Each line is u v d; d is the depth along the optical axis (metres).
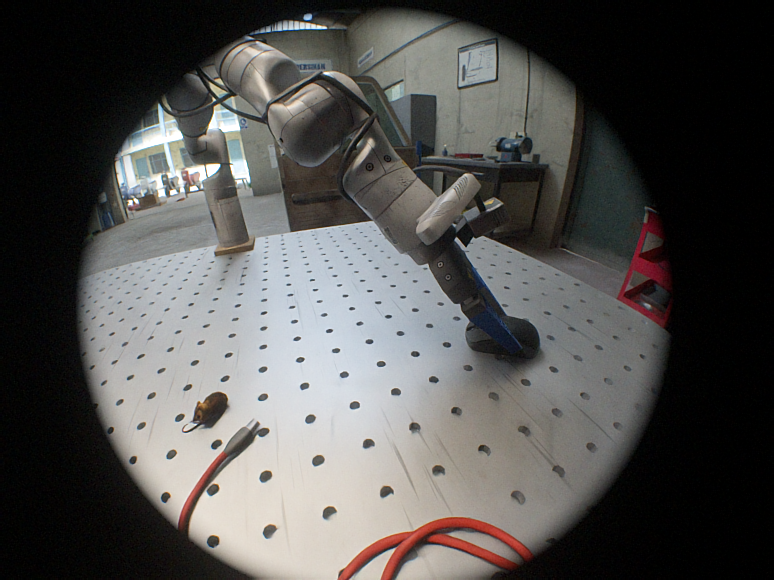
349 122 0.255
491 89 2.734
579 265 2.327
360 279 0.568
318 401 0.300
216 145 0.624
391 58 4.396
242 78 0.241
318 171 1.683
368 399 0.300
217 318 0.460
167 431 0.264
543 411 0.270
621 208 1.997
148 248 3.542
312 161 0.262
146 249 3.508
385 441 0.255
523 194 2.803
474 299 0.277
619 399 0.269
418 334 0.397
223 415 0.285
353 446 0.252
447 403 0.290
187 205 7.004
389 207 0.270
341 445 0.253
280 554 0.171
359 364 0.349
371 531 0.187
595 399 0.274
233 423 0.276
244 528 0.187
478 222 0.274
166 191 9.794
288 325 0.433
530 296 0.477
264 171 6.863
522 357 0.340
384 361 0.351
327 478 0.225
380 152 0.254
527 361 0.337
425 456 0.240
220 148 0.631
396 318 0.436
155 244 3.690
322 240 0.817
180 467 0.229
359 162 0.255
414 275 0.573
